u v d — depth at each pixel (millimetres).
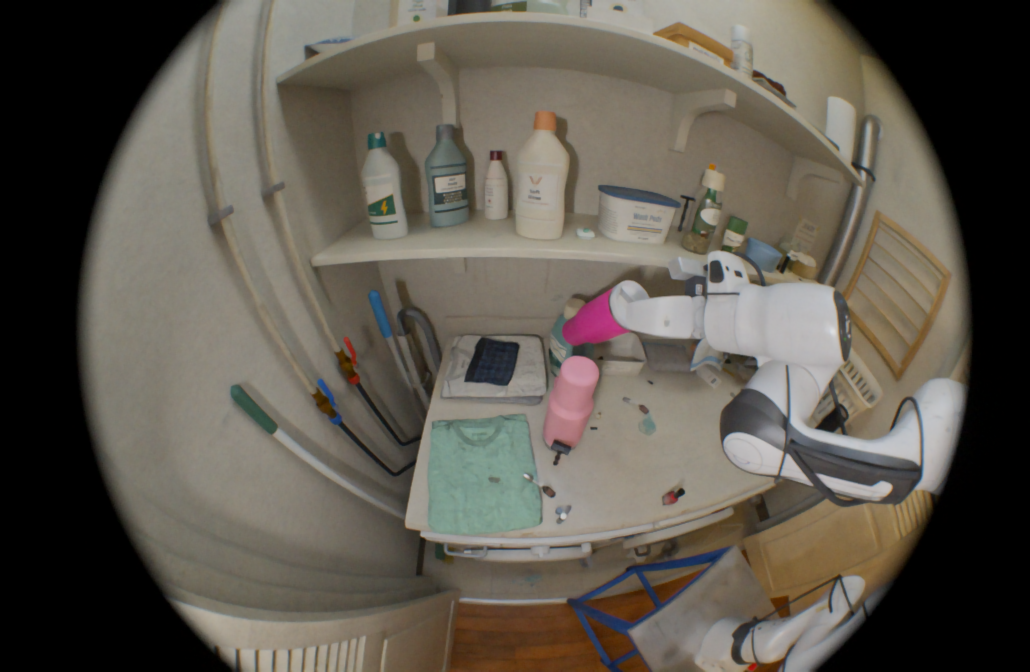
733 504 540
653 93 468
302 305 448
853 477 75
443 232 540
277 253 356
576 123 544
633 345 928
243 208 248
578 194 672
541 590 887
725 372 860
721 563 380
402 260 787
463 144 576
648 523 497
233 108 138
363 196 639
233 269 253
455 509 494
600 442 663
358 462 632
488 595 856
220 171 173
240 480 224
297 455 364
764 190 596
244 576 115
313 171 409
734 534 968
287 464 355
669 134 539
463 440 647
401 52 281
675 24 206
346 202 566
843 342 121
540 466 610
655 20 313
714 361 675
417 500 517
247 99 156
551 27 231
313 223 452
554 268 825
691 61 237
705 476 556
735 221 467
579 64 396
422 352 1057
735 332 238
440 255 473
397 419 945
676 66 281
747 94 263
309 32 183
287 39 146
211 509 137
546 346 955
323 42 213
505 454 619
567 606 814
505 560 606
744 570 340
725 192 628
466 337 920
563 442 587
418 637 366
